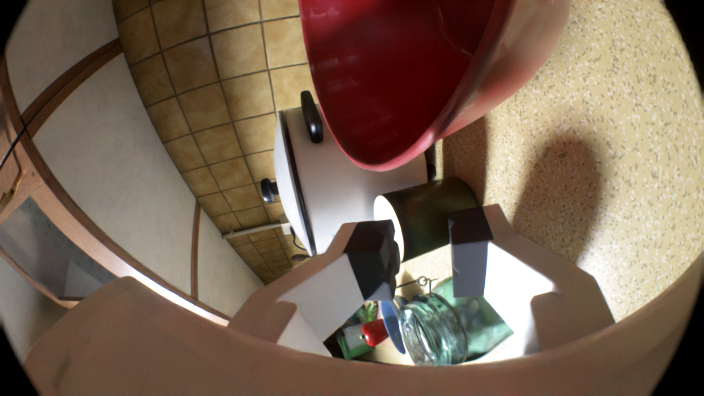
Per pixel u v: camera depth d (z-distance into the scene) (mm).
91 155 200
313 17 221
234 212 732
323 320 51
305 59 449
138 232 308
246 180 650
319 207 277
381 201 253
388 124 182
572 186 118
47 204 113
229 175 614
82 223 167
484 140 208
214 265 639
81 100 165
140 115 355
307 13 218
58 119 118
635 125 53
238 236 835
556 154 129
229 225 771
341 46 232
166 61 331
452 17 182
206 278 553
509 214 193
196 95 417
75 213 155
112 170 256
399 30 220
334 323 53
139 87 337
